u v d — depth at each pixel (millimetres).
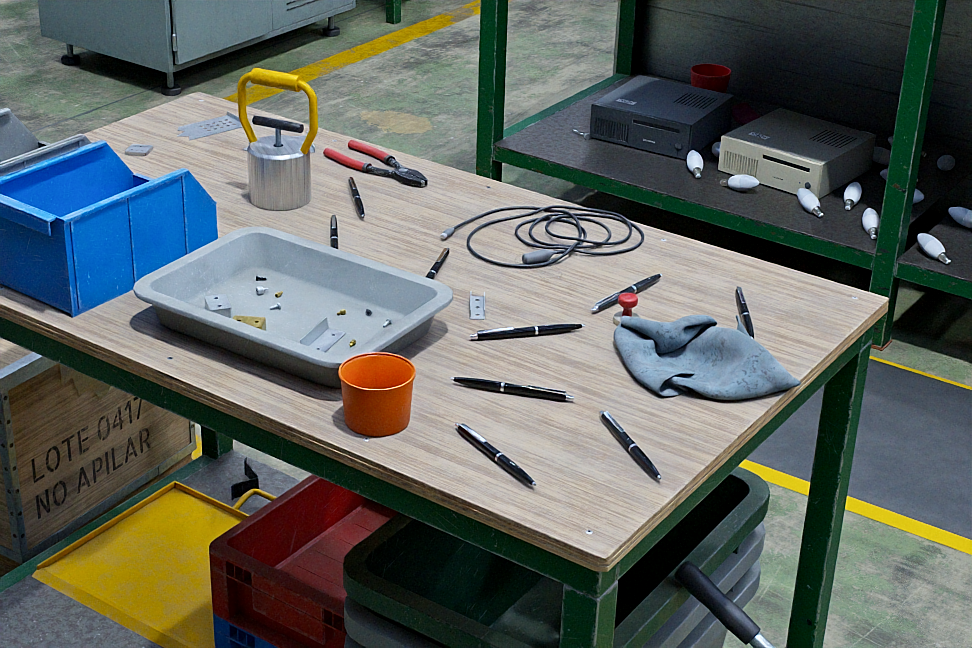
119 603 2441
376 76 5115
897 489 3088
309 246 1957
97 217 1866
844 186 3857
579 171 3906
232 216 2148
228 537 2218
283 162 2137
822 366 1857
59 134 4593
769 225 3656
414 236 2110
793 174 3779
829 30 4190
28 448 2568
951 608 2782
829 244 3585
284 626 2192
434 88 5033
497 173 4084
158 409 2828
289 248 1971
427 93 4991
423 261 2045
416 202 2208
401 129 4712
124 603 2442
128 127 2422
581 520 1550
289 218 2148
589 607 1544
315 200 2203
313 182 2259
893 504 3040
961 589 2831
